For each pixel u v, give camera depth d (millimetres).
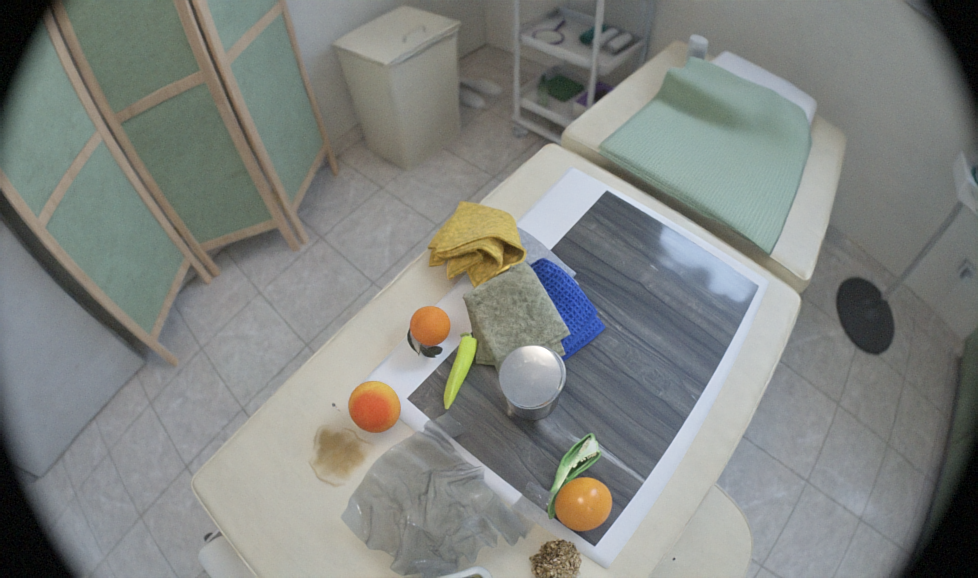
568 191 967
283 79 1437
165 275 1436
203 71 1053
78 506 1125
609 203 945
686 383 727
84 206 989
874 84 1127
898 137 1166
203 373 1494
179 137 1193
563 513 574
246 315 1629
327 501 642
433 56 1660
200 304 1662
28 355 977
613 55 1632
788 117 998
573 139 1071
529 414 686
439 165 2007
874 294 1521
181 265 1526
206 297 1680
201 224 1506
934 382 1277
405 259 1740
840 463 1192
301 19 1506
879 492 1091
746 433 1310
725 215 896
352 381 757
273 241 1820
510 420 712
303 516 627
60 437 1213
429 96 1789
